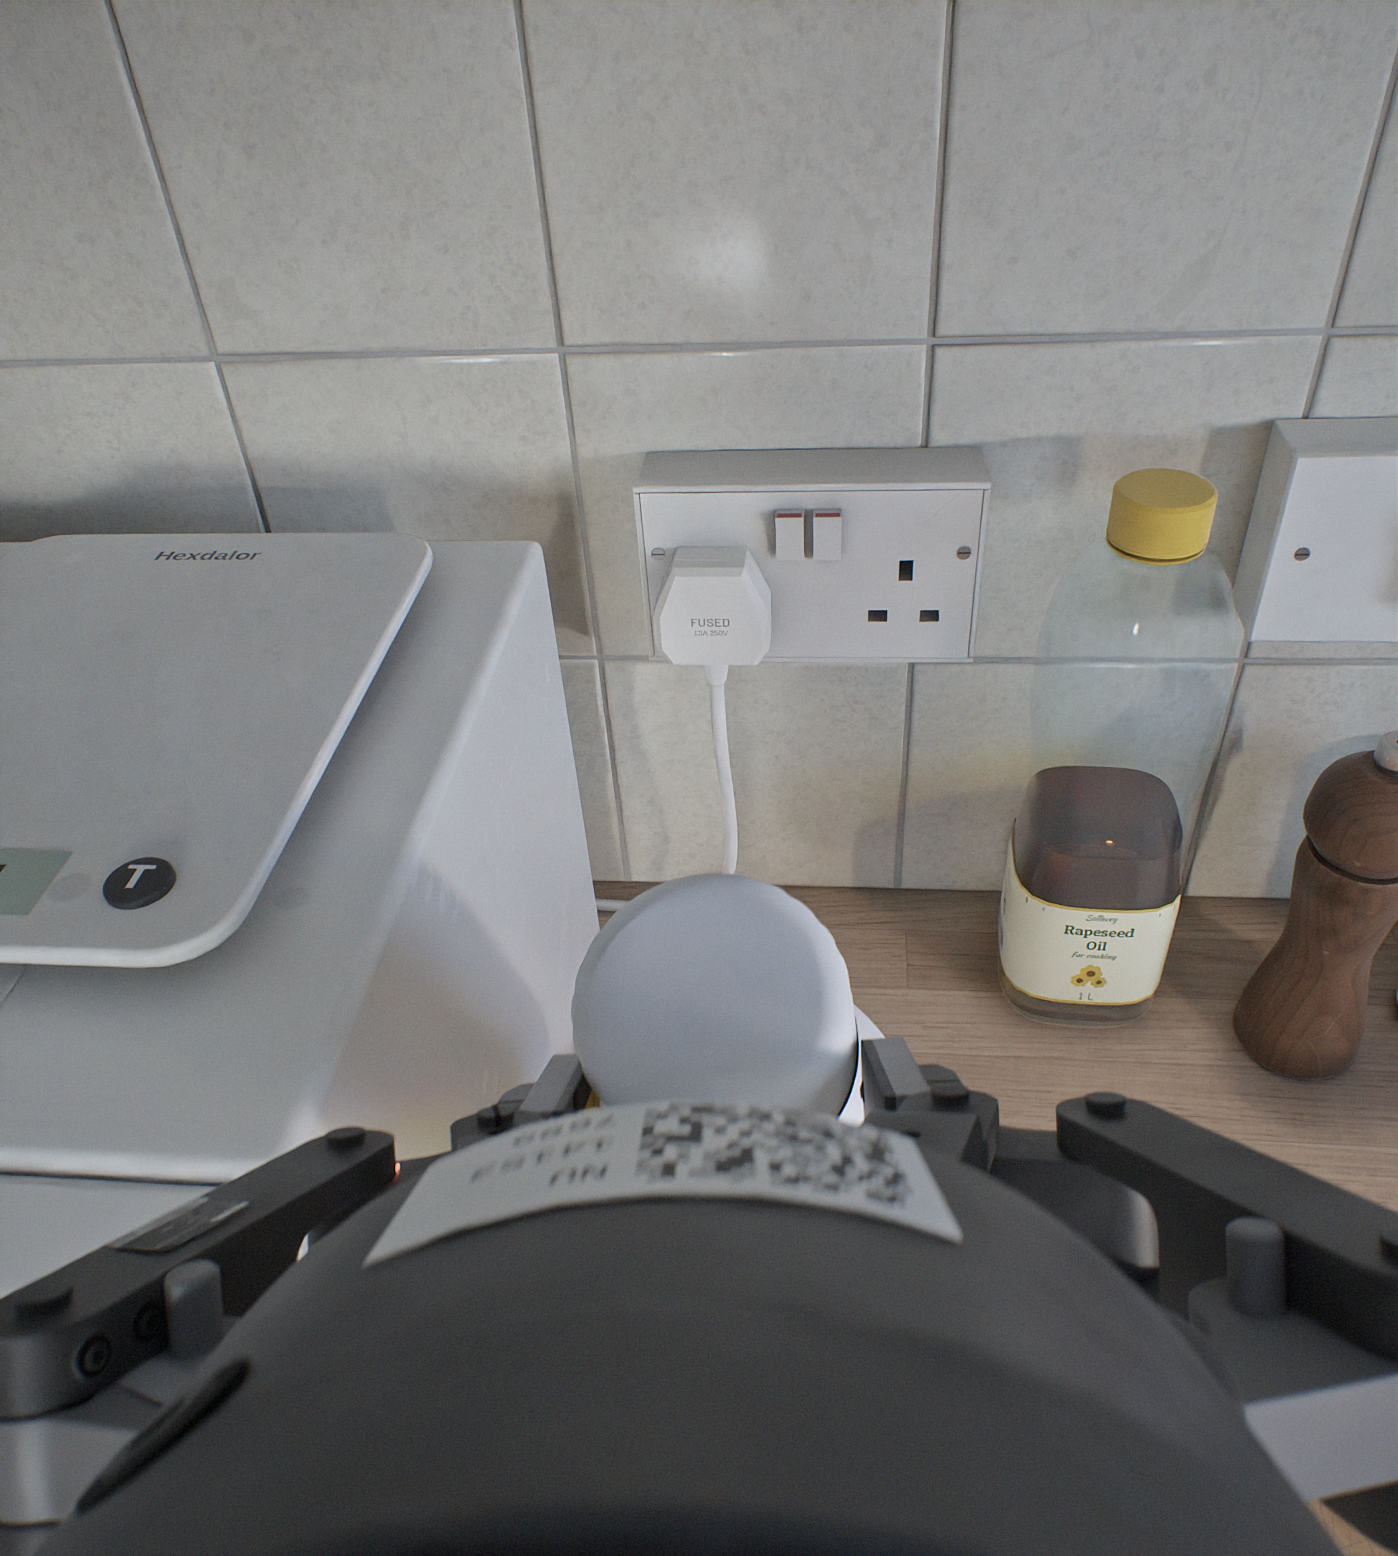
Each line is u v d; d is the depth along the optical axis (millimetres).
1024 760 635
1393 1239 108
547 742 516
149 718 385
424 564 452
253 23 459
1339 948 540
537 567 493
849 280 495
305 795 353
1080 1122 150
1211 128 449
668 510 524
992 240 480
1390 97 439
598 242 495
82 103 482
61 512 600
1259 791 632
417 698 417
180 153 490
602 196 484
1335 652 578
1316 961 552
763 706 630
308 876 351
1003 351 506
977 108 452
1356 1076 587
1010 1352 50
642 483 521
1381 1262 107
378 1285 58
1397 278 474
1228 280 480
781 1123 73
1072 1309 59
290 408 554
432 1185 72
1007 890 605
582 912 593
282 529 593
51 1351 110
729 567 518
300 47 462
